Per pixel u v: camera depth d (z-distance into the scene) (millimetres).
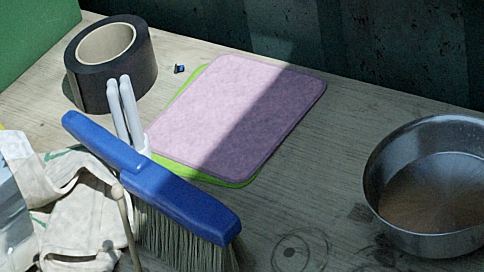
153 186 952
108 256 983
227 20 1301
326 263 911
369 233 926
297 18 1183
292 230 956
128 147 997
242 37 1297
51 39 1351
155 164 978
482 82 1057
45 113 1232
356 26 1153
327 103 1095
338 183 990
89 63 1189
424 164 958
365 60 1168
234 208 1003
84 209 1013
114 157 994
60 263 990
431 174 945
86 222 1004
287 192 1000
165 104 1177
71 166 1039
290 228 959
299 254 929
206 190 1036
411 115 1041
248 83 1159
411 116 1040
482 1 1015
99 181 1036
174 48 1269
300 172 1018
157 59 1259
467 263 867
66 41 1357
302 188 999
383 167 947
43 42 1340
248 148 1066
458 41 1038
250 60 1196
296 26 1190
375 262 896
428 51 1072
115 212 1008
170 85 1206
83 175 1052
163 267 965
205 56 1235
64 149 1090
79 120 1045
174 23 1346
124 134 1040
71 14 1373
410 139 960
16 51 1306
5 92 1296
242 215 992
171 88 1200
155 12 1363
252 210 993
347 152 1023
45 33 1341
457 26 1030
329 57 1184
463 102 1072
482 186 914
